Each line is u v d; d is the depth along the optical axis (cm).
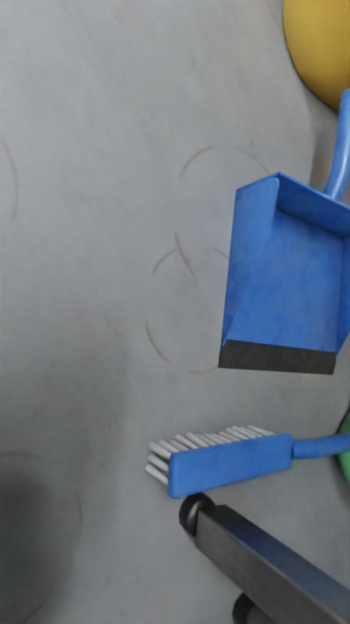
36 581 31.0
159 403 37.9
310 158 52.3
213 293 42.1
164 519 38.2
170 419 38.7
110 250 35.0
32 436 30.9
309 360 51.2
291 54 49.2
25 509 30.6
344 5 41.0
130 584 35.9
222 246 42.9
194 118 40.8
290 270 49.1
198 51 41.1
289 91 49.8
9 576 29.8
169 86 38.9
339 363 55.8
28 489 30.7
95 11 34.4
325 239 53.6
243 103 45.0
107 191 34.9
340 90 50.4
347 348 57.1
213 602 41.7
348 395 57.1
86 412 33.6
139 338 36.7
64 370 32.5
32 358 31.0
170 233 38.9
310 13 44.7
